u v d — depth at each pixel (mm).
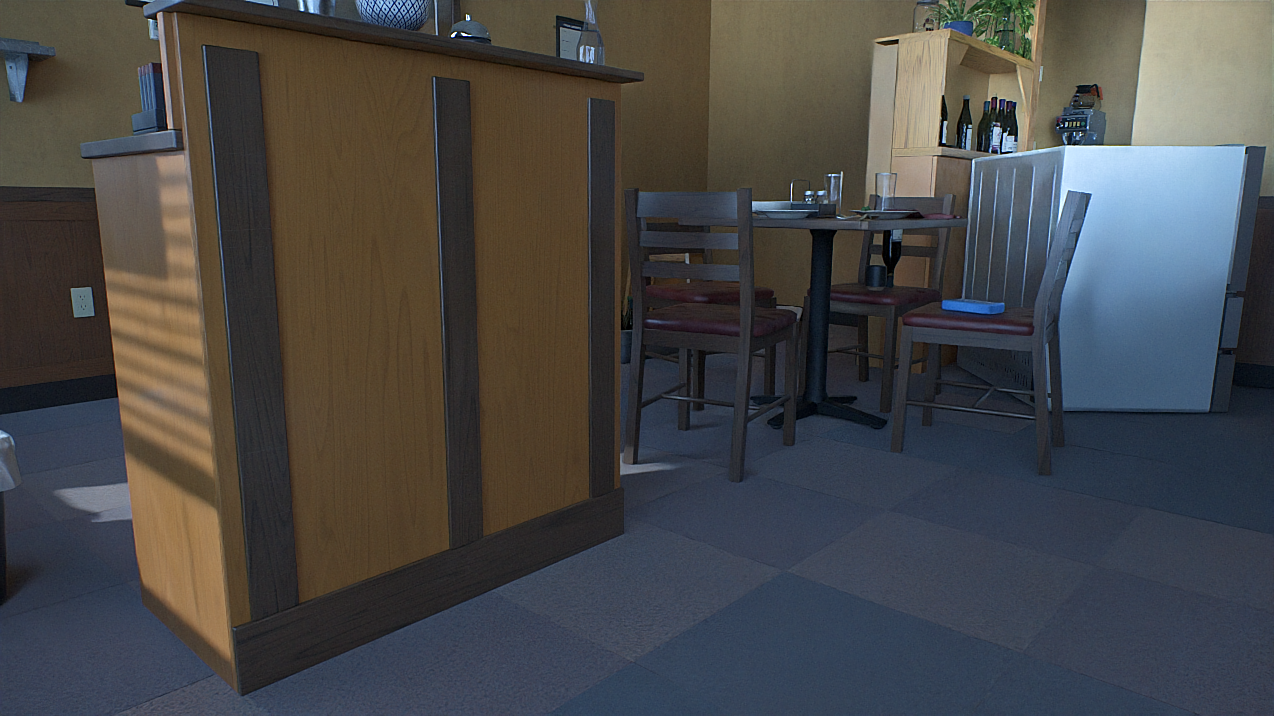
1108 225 3062
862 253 3641
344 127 1366
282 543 1368
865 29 5139
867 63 5160
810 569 1828
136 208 1370
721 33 5851
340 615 1461
